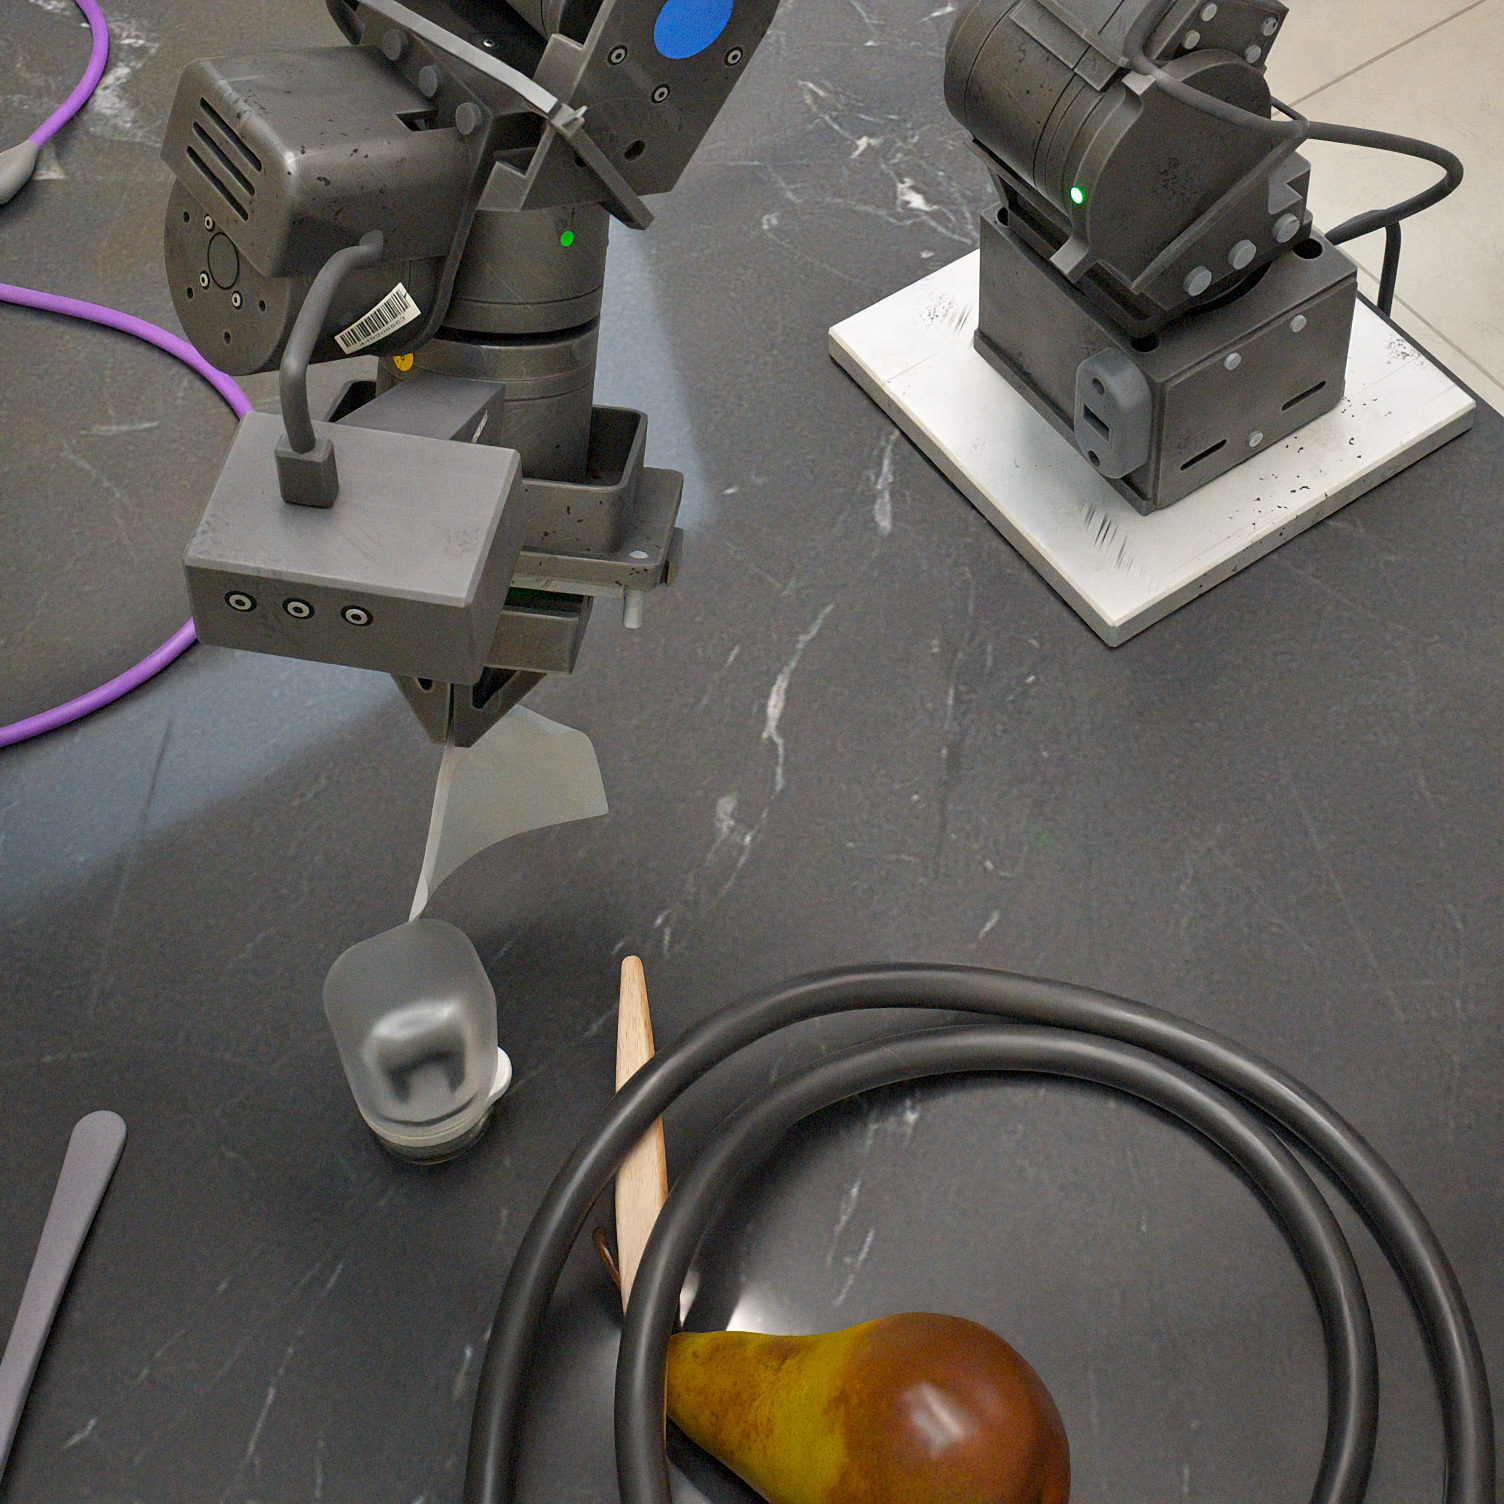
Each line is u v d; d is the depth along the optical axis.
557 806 0.896
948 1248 0.836
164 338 1.074
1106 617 0.977
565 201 0.740
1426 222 2.181
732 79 0.755
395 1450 0.795
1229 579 1.006
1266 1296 0.826
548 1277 0.792
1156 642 0.987
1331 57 2.310
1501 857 0.928
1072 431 1.024
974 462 1.024
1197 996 0.893
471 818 0.883
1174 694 0.972
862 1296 0.826
